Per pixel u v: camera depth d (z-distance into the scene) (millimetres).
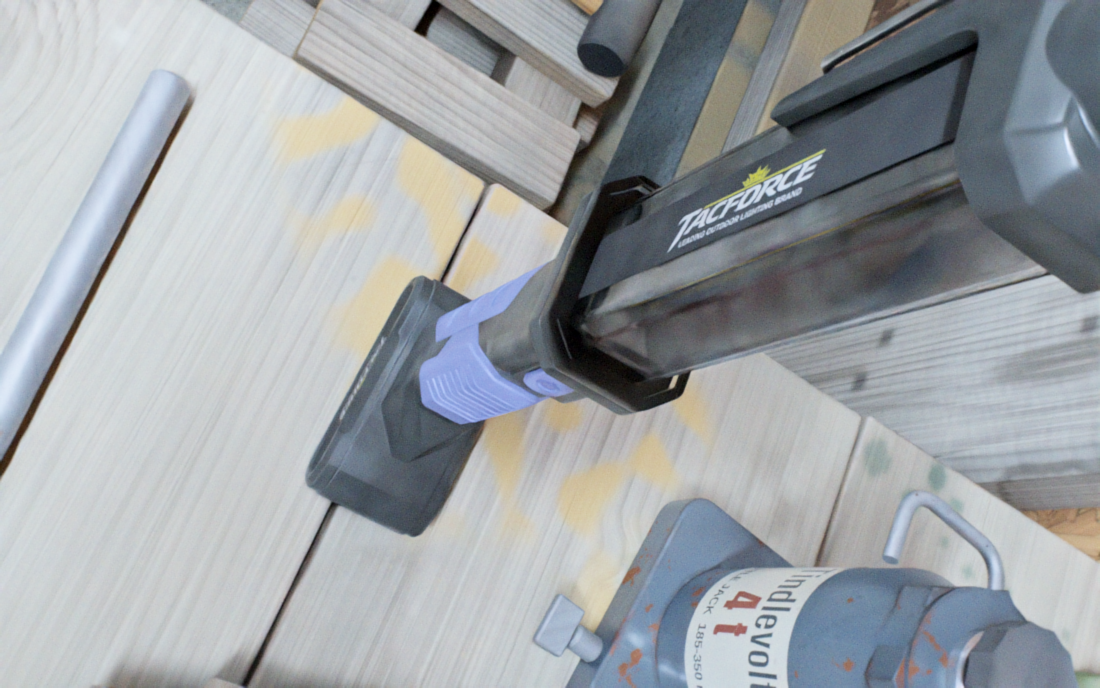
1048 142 179
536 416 512
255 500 452
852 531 578
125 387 438
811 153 244
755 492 556
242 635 441
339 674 455
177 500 439
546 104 1310
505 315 370
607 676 481
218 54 476
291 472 460
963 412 825
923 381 881
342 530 465
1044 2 191
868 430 593
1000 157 183
